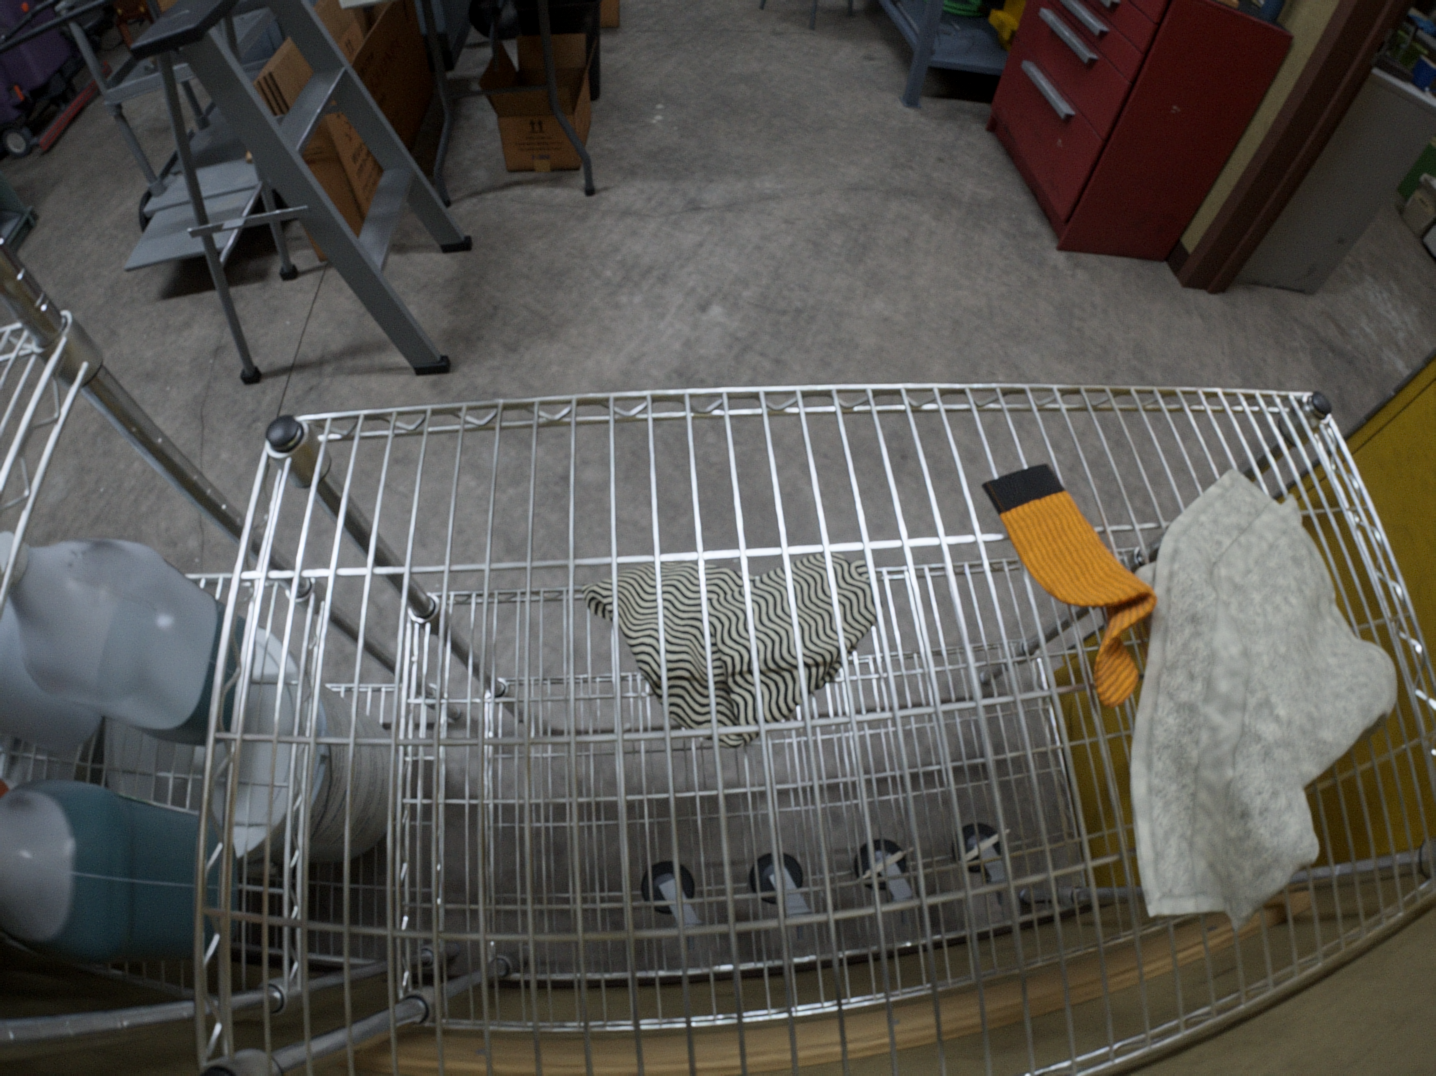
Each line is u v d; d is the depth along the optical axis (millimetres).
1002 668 1092
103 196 2014
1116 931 757
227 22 1032
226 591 1297
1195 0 1148
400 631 385
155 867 415
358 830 870
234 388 1553
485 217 1862
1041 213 1997
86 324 1673
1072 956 575
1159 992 445
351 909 1029
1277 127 1345
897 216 1926
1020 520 430
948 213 1953
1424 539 472
